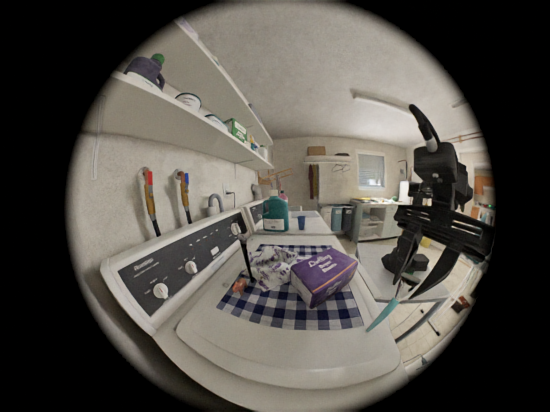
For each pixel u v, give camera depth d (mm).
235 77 545
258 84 694
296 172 2325
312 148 1892
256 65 451
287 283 272
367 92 594
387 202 1625
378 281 295
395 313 403
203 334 100
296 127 1711
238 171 948
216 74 220
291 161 2293
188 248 260
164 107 114
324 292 179
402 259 79
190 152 423
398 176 1789
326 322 141
